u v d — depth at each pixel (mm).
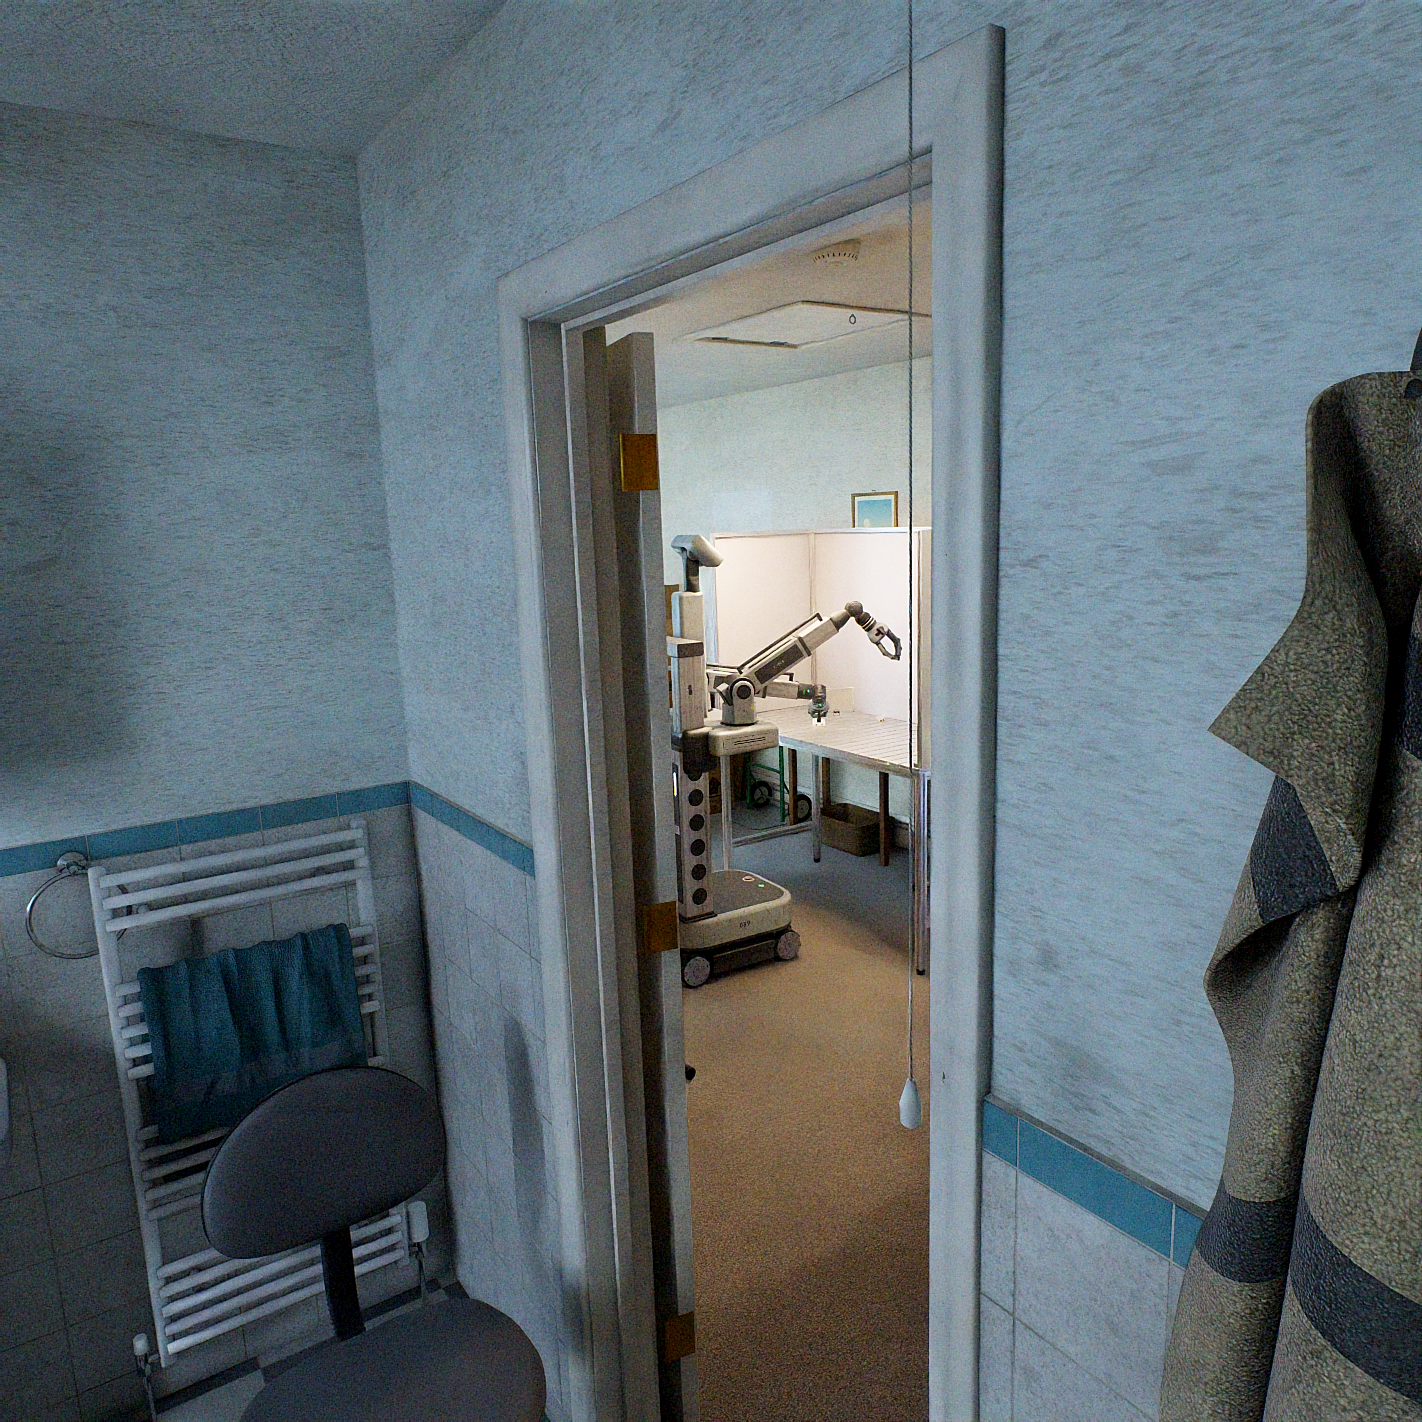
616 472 1842
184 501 2000
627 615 1830
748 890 4279
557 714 1678
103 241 1874
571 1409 1982
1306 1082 622
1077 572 838
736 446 6374
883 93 913
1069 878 884
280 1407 1512
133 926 1948
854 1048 3512
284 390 2073
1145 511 782
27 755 1911
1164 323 751
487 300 1676
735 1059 3468
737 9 1087
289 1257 2200
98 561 1934
